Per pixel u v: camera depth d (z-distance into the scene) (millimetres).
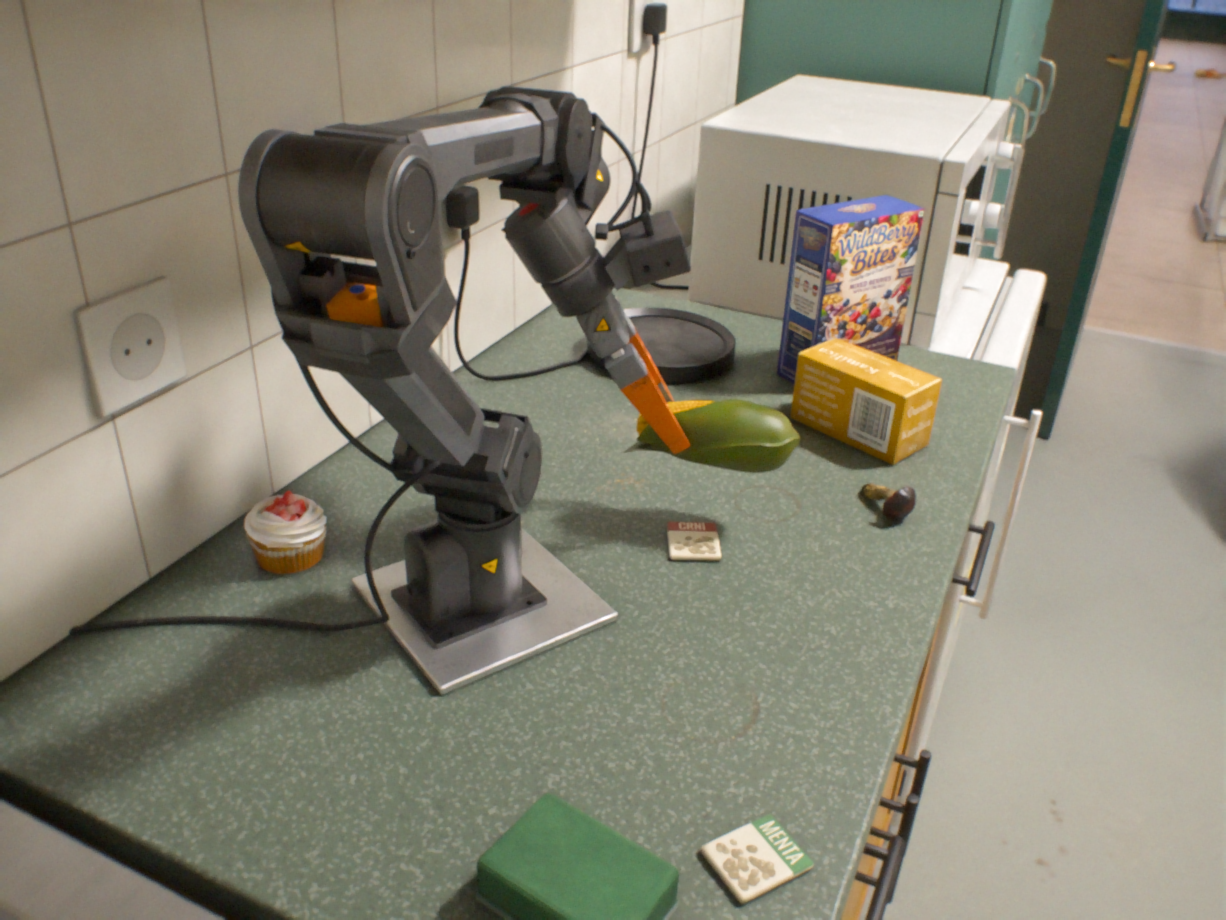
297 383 967
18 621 745
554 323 1357
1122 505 2731
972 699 2071
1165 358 3587
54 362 722
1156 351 3638
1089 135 3464
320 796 667
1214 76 9012
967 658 2179
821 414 1108
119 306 750
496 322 1282
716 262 1493
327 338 557
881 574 898
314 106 897
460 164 606
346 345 556
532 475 776
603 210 1485
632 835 649
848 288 1156
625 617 836
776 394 1196
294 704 739
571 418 1129
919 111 1540
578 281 820
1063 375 2928
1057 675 2140
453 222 1103
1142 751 1958
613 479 1021
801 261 1156
